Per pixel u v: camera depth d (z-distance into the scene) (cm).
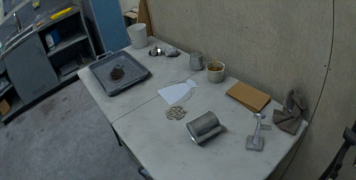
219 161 69.8
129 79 115.4
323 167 75.0
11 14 196.2
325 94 64.8
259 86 97.0
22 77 207.7
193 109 91.2
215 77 99.2
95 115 207.7
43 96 243.8
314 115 74.0
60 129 198.5
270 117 80.3
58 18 206.7
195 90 100.5
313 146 79.7
